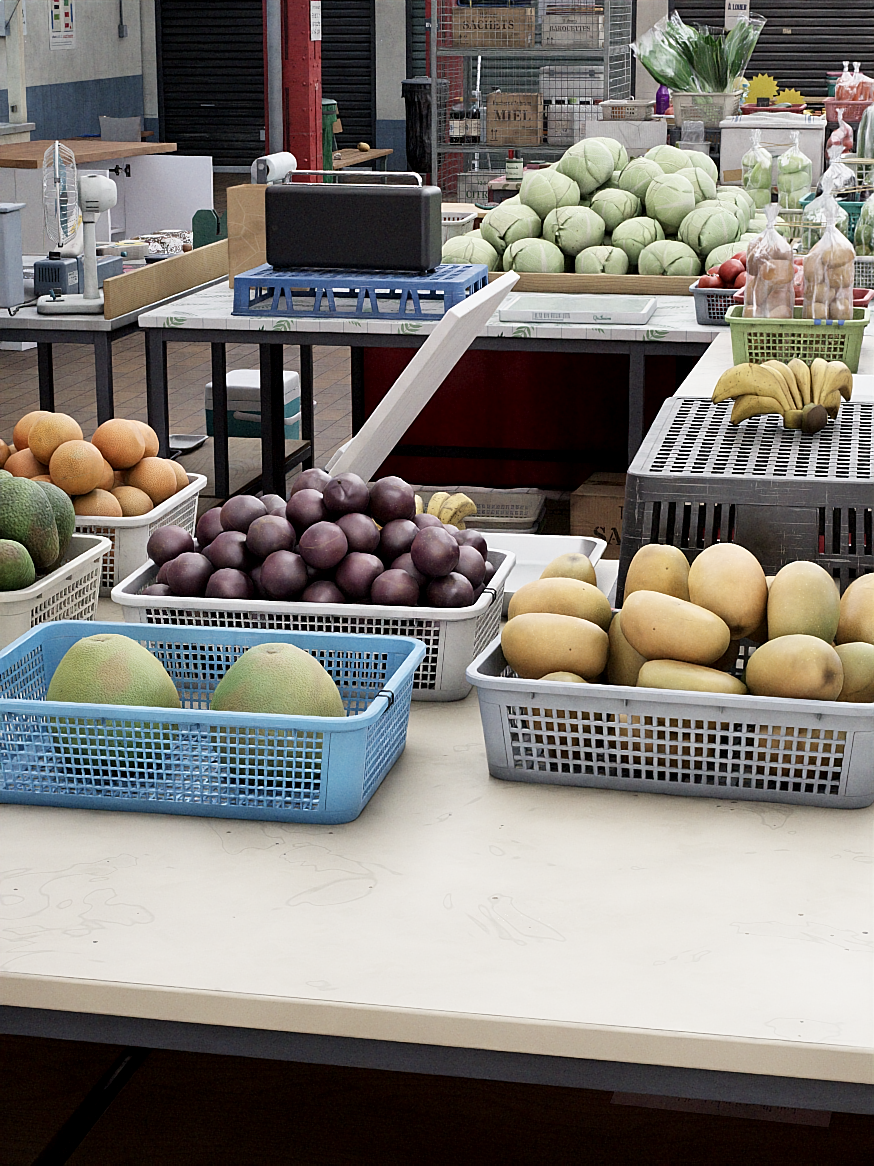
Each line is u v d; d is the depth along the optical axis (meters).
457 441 8.025
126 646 2.434
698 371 5.021
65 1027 1.988
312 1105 3.235
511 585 3.225
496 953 2.001
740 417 2.995
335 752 2.279
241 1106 3.233
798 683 2.323
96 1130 3.165
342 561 2.717
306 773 2.393
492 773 2.445
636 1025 1.861
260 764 2.378
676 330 5.638
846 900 2.113
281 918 2.078
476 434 8.000
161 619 2.731
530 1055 1.902
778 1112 3.208
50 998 1.960
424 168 19.257
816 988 1.928
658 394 7.833
